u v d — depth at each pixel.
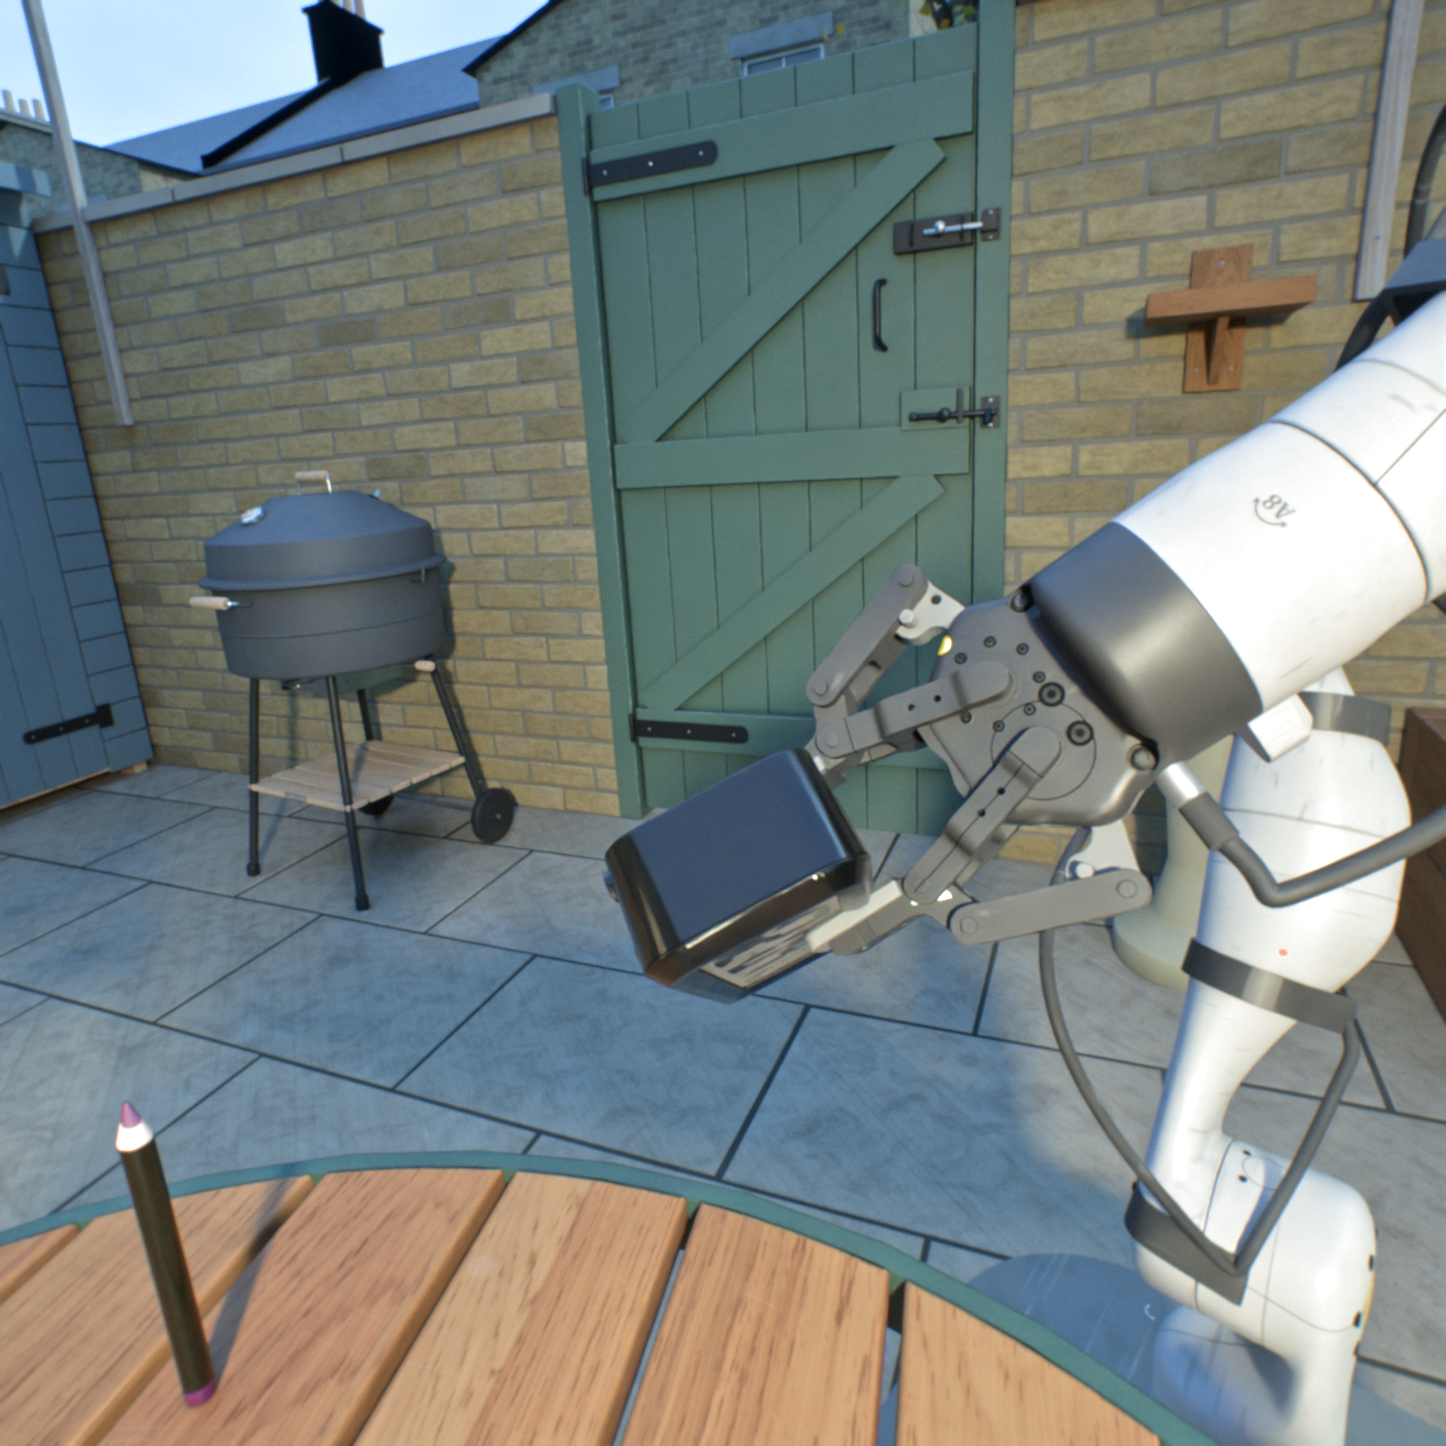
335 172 2.496
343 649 2.135
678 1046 1.655
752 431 2.265
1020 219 1.902
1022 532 2.059
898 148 1.955
